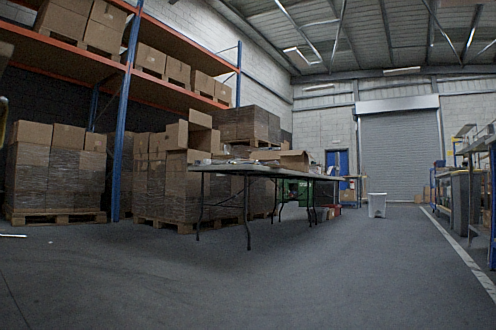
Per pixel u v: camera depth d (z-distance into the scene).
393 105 8.915
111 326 0.807
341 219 4.312
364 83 10.157
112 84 4.049
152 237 2.523
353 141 10.033
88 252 1.734
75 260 1.504
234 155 3.632
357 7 6.374
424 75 8.812
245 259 1.903
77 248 1.796
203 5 6.786
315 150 10.883
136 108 5.003
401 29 6.982
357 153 9.859
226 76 7.616
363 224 3.639
